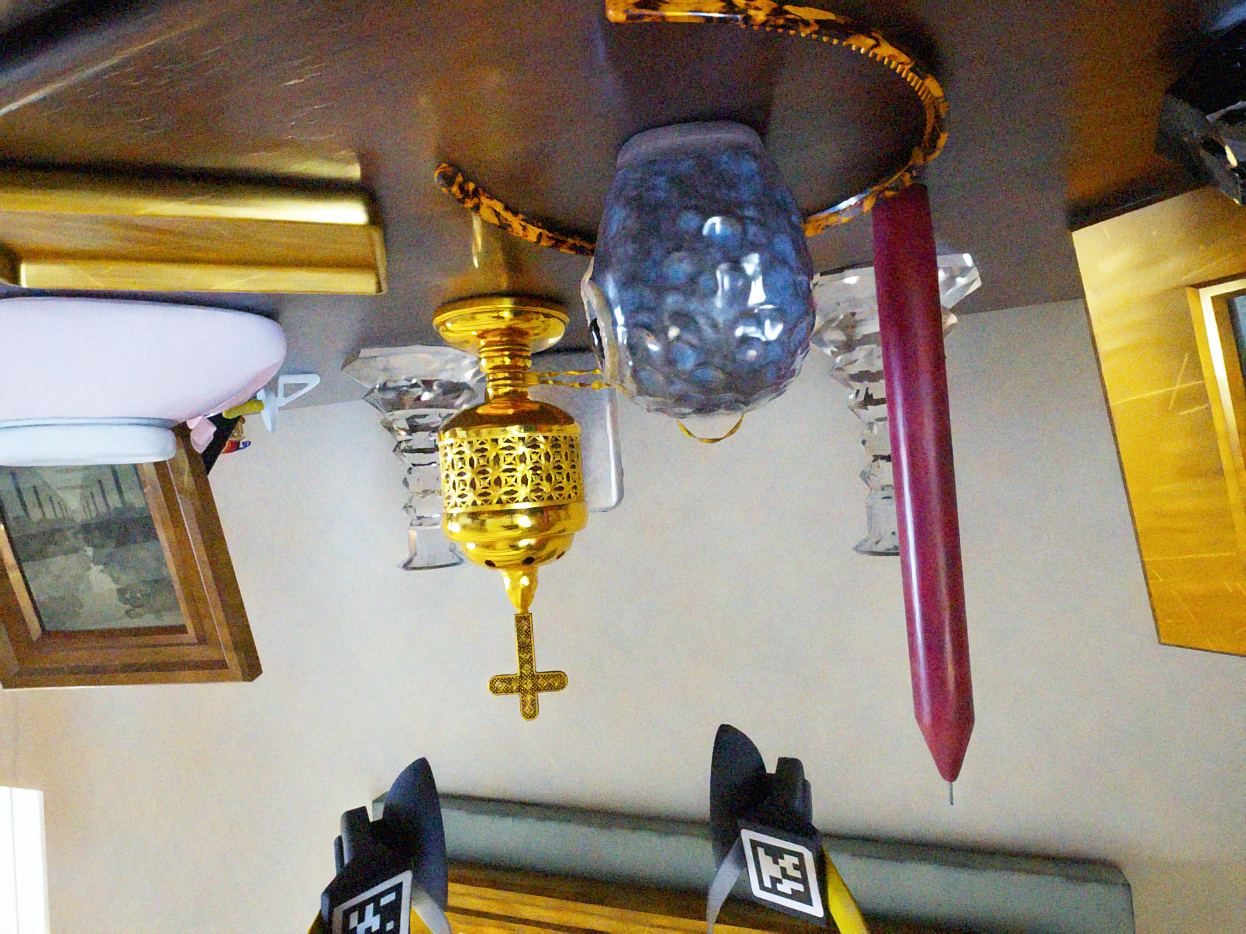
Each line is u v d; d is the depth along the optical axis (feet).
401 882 0.496
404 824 0.563
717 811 0.575
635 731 1.912
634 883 1.809
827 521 1.733
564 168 0.669
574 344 1.497
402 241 0.826
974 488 1.618
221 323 1.012
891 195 0.745
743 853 0.542
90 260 0.783
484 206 0.711
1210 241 0.799
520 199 0.732
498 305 1.072
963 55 0.531
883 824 1.688
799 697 1.758
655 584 1.891
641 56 0.502
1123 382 0.919
